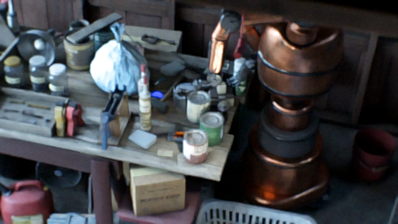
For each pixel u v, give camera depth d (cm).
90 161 341.6
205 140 323.0
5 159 405.0
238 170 428.8
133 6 451.4
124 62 357.6
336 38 322.9
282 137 358.6
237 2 51.1
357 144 430.6
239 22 305.8
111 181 365.3
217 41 312.3
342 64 444.0
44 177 405.6
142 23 463.6
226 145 339.3
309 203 400.1
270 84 338.4
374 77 443.8
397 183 424.6
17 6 481.4
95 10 466.7
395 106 453.4
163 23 459.3
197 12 441.8
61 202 404.5
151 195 340.1
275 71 331.1
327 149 445.6
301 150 364.8
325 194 397.6
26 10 481.6
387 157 411.5
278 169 366.8
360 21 49.5
